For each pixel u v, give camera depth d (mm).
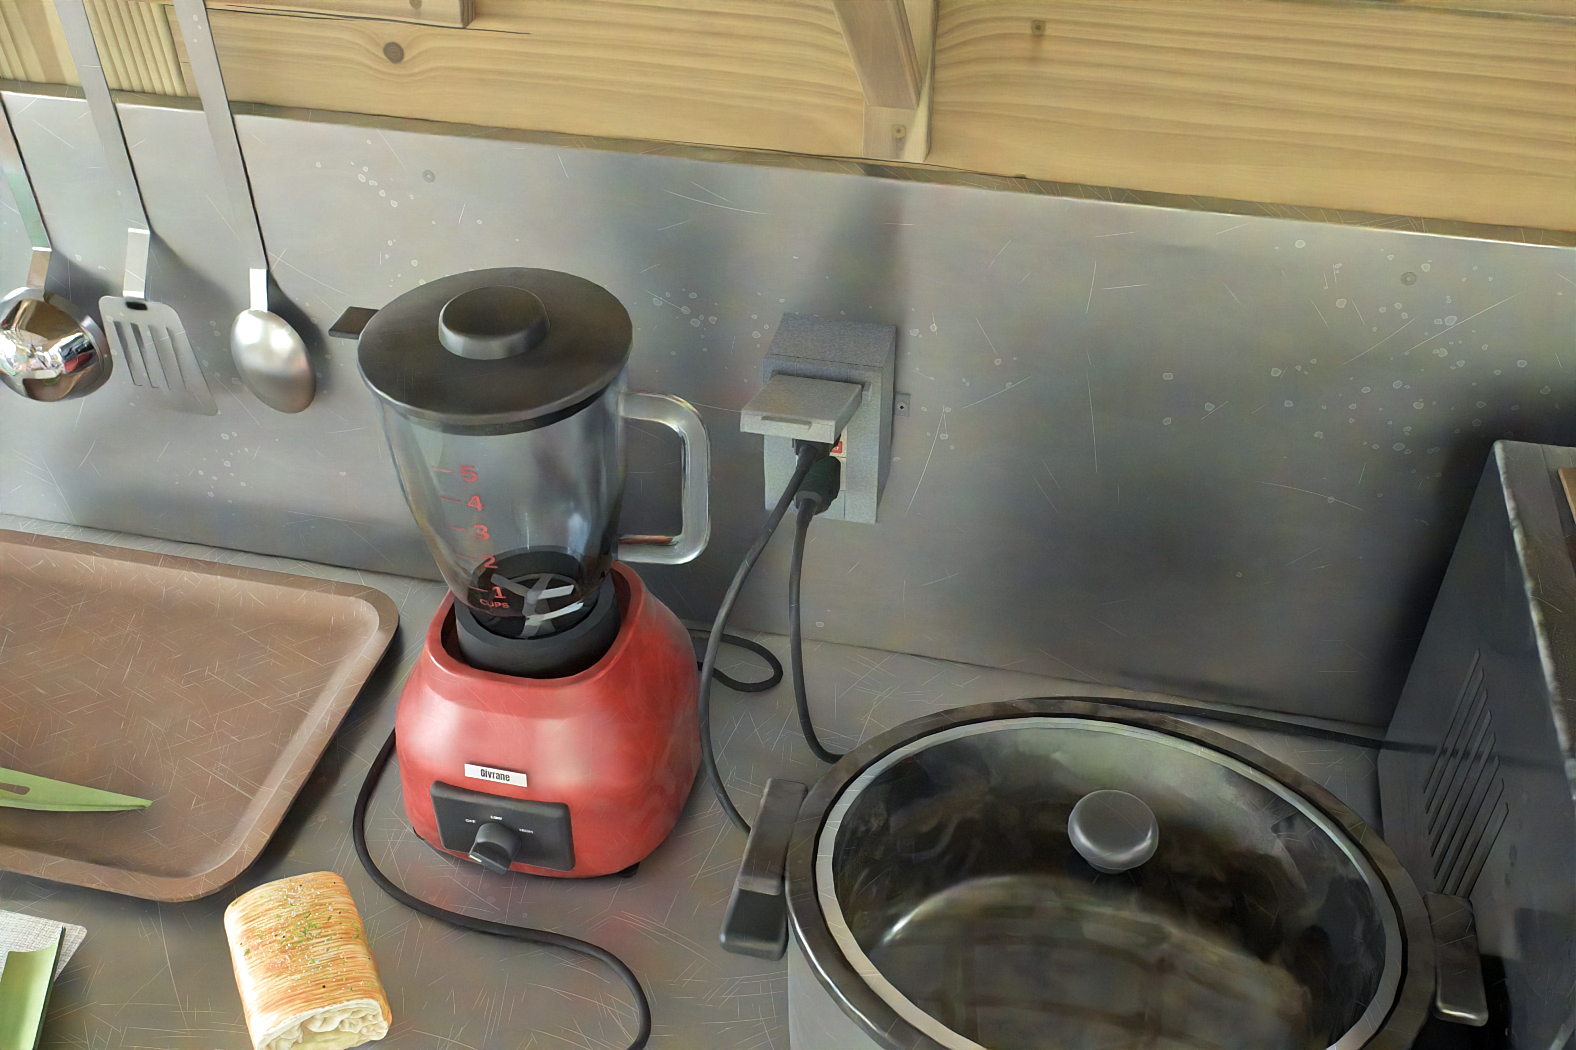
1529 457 842
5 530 1223
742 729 1077
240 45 955
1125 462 980
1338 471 948
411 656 1136
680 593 1147
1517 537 791
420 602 1183
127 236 1049
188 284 1064
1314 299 878
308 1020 857
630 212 945
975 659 1121
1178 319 906
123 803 1008
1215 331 905
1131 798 724
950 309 937
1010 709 840
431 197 972
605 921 952
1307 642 1040
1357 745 1060
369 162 965
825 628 1136
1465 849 801
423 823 974
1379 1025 691
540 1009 904
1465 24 783
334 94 962
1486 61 792
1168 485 984
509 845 928
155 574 1188
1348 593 1006
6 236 1074
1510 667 768
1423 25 788
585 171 934
